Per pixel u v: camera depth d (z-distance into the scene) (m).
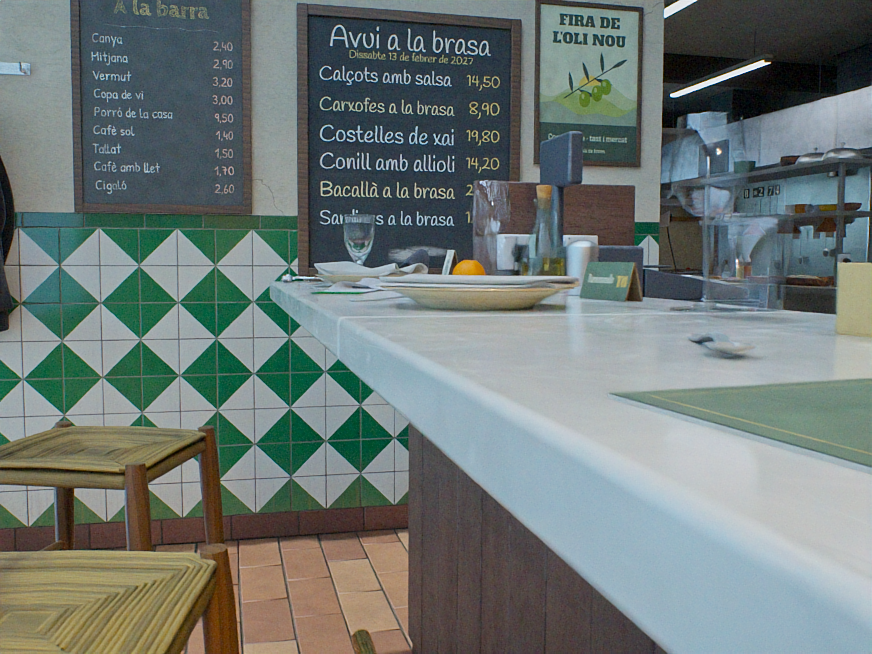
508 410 0.295
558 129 3.322
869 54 7.435
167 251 3.023
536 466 0.265
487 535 1.403
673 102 10.068
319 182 3.116
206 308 3.069
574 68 3.319
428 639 1.834
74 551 0.957
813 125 7.543
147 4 2.934
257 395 3.136
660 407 0.279
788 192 9.366
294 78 3.083
